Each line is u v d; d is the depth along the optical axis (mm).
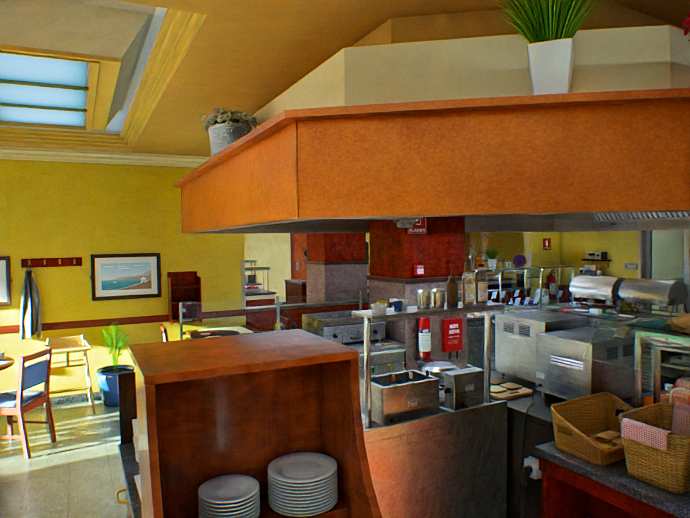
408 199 1907
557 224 6573
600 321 6066
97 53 3294
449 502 2556
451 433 2550
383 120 1915
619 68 2010
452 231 4867
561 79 1790
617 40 2007
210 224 3282
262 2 2327
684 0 2303
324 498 1258
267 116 3107
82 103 4399
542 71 1811
